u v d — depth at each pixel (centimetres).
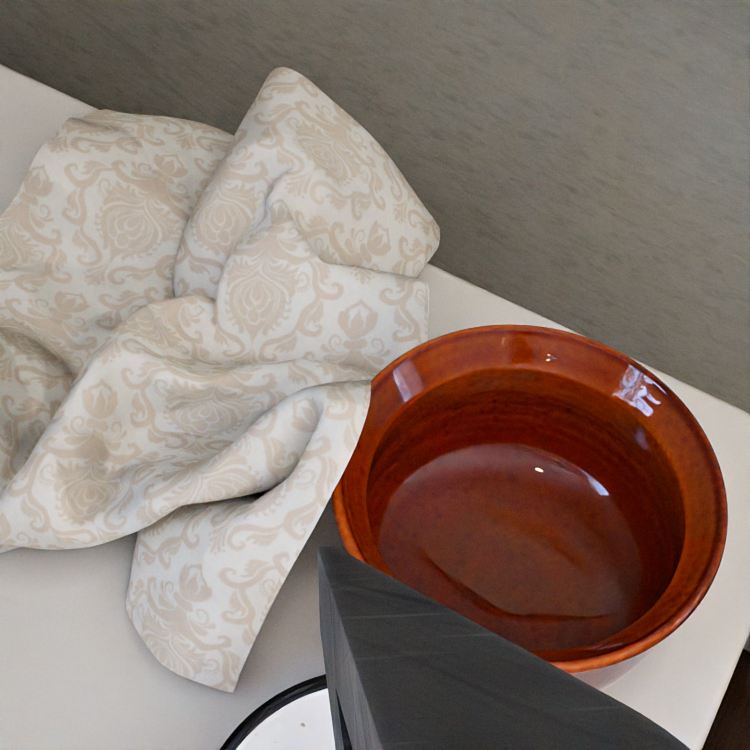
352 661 11.3
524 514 58.5
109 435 53.2
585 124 83.0
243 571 50.1
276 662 54.8
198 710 53.4
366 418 51.8
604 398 55.1
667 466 54.3
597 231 89.2
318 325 56.9
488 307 64.3
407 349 57.2
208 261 59.5
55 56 99.4
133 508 50.7
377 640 11.6
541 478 59.0
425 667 10.9
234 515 50.0
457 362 54.0
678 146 81.2
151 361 53.2
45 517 51.4
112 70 97.9
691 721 56.4
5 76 66.0
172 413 54.4
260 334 56.9
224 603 50.9
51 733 52.1
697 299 89.9
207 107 96.5
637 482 57.5
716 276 87.6
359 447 51.4
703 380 95.4
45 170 60.4
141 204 61.6
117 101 100.2
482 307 64.3
